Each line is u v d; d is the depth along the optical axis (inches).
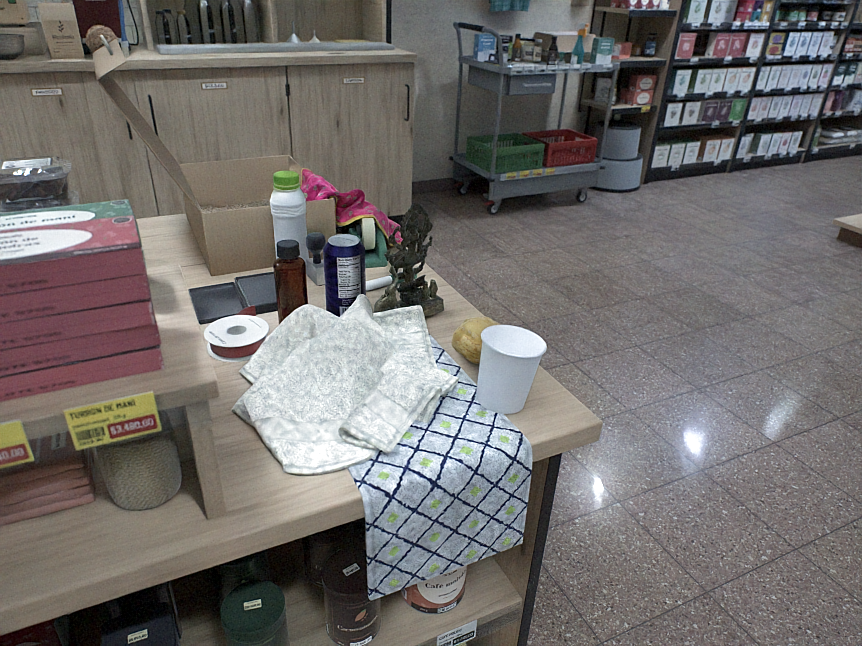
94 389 19.55
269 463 25.99
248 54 108.09
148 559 21.65
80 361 19.33
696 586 58.79
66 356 19.11
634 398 84.54
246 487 24.76
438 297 37.36
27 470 22.16
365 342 29.94
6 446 18.03
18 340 18.25
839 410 83.72
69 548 21.94
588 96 165.75
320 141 117.27
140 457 22.18
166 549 22.04
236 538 22.68
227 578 32.74
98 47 96.81
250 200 51.64
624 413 81.58
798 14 169.32
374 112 119.15
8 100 93.94
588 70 136.50
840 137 203.27
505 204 152.65
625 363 92.07
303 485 24.96
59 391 19.40
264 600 30.56
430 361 32.49
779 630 55.10
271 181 51.66
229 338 32.63
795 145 191.43
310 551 35.21
